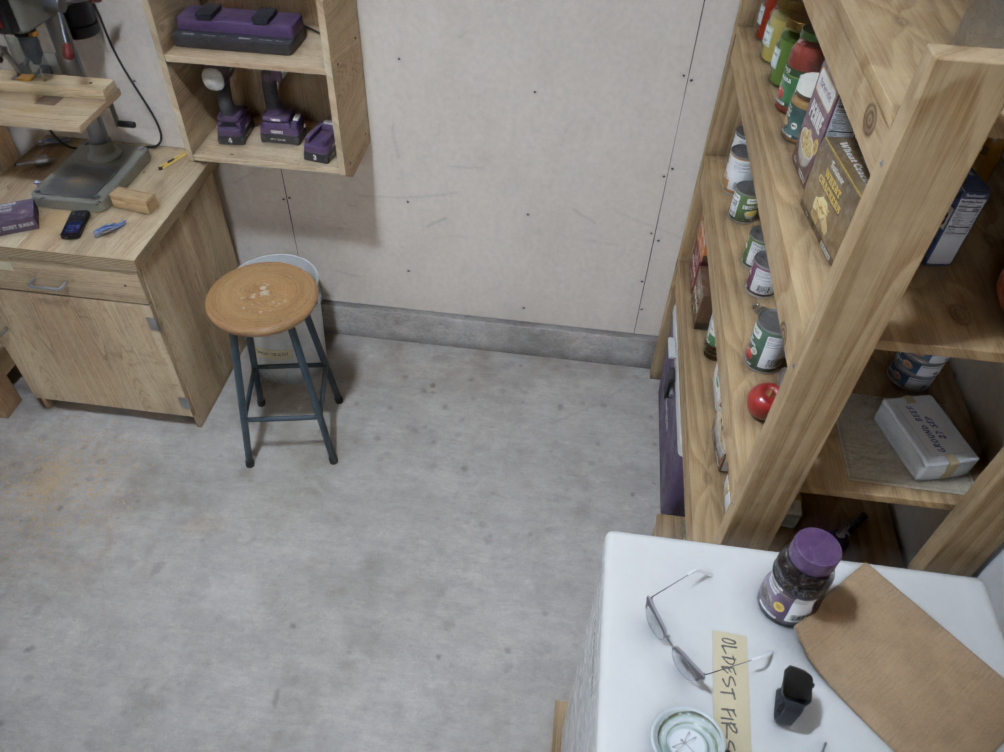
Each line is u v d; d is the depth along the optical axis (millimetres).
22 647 2033
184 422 2590
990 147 1286
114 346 2311
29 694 1948
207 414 2604
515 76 2132
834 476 1359
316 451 2516
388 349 2861
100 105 2046
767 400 1405
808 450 1218
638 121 2176
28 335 2329
